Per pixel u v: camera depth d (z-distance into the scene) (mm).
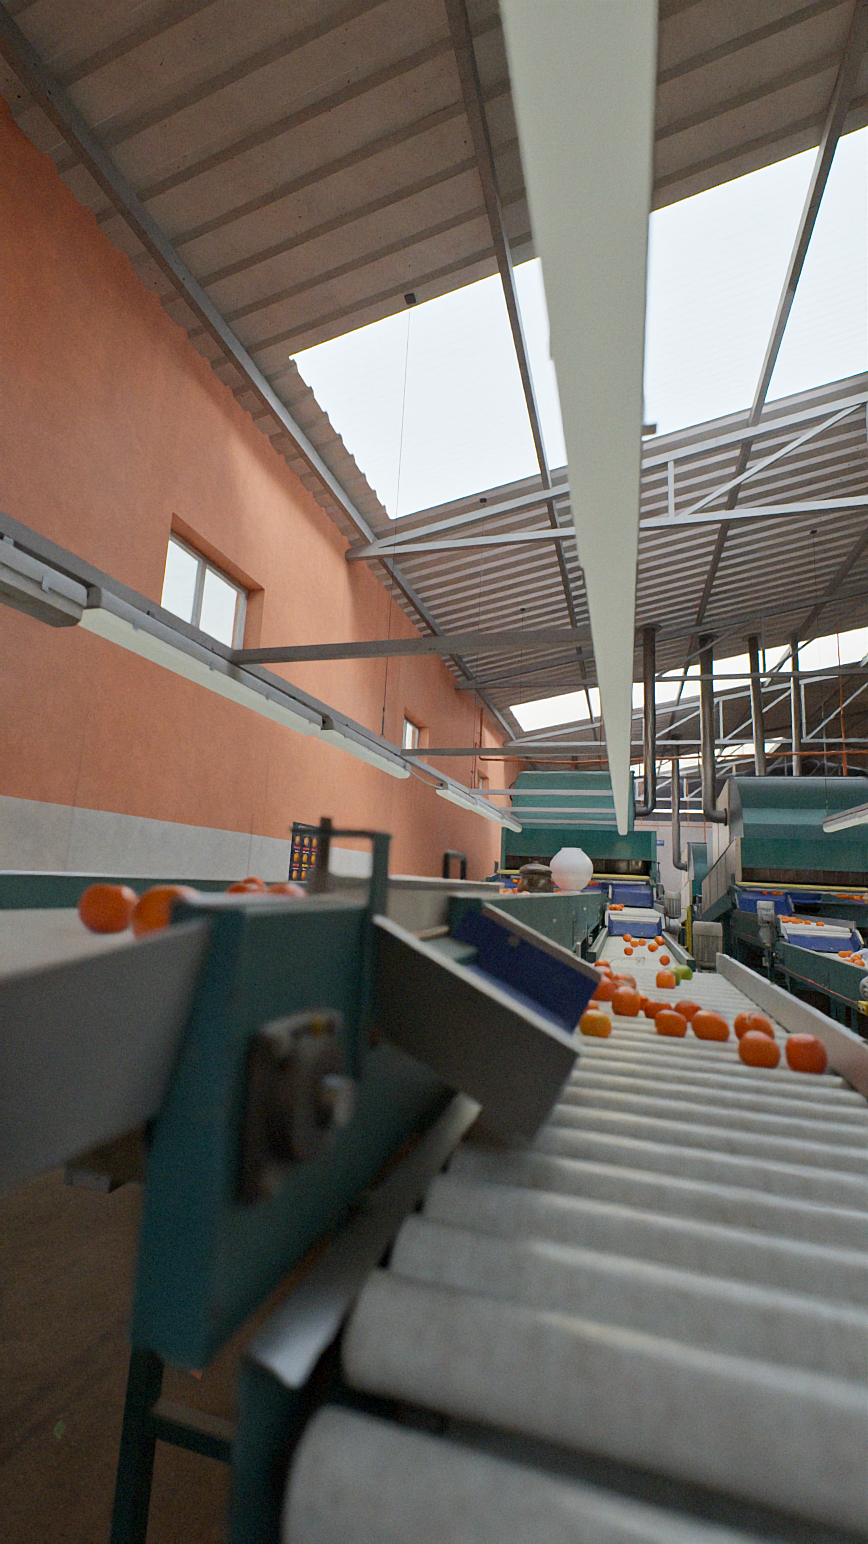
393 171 3347
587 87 457
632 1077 906
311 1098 370
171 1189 345
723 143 3433
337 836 569
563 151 497
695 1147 672
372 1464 317
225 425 4489
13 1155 289
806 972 4606
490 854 13318
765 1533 425
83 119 2969
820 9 2961
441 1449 325
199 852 4220
